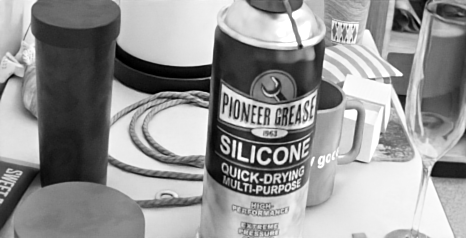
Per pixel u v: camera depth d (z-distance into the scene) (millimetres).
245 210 773
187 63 1077
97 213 778
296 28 653
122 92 1081
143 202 874
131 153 962
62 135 841
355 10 1222
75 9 831
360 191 940
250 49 723
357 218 895
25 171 883
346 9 1221
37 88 844
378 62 1167
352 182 954
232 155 760
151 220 859
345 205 914
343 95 896
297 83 734
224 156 766
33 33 816
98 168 872
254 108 737
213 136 774
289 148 756
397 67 3123
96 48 814
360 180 959
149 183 915
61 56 808
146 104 1047
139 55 1084
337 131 884
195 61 1079
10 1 1185
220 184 778
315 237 860
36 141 963
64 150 848
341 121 886
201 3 1060
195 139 1001
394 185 956
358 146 942
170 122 1029
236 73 734
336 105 915
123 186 905
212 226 799
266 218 776
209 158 786
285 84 730
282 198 773
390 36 2730
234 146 756
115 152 960
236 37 726
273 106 735
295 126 750
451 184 2871
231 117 749
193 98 1066
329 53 1164
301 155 768
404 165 995
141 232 760
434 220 903
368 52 1188
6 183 858
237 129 750
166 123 1026
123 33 1097
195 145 990
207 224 806
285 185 769
